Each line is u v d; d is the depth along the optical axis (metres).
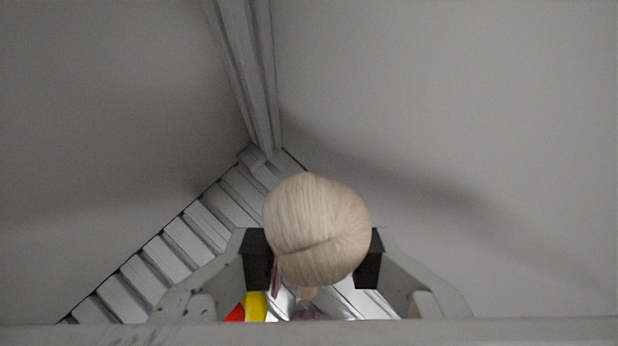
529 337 0.054
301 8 0.145
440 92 0.120
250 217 0.355
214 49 0.192
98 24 0.125
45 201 0.172
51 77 0.126
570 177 0.105
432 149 0.152
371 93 0.155
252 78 0.202
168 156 0.241
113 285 0.317
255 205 0.360
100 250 0.264
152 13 0.141
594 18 0.069
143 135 0.198
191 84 0.199
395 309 0.089
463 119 0.122
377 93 0.151
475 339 0.053
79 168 0.175
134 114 0.178
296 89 0.220
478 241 0.190
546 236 0.138
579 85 0.081
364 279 0.094
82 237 0.228
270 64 0.207
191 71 0.190
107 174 0.198
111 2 0.123
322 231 0.067
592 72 0.077
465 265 0.236
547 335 0.054
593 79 0.078
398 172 0.200
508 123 0.107
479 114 0.114
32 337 0.052
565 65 0.080
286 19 0.161
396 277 0.085
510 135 0.110
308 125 0.258
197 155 0.279
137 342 0.051
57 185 0.171
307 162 0.354
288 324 0.056
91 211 0.213
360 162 0.235
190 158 0.272
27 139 0.137
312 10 0.140
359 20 0.123
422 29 0.104
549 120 0.095
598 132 0.087
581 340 0.053
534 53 0.084
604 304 0.145
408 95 0.135
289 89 0.230
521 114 0.101
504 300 0.231
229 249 0.089
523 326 0.056
